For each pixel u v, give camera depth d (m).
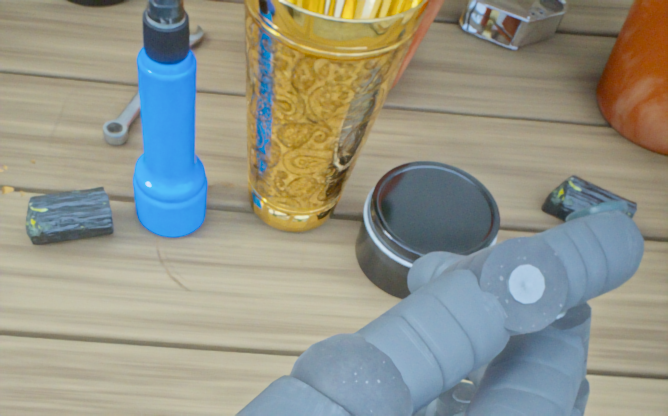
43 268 0.392
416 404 0.110
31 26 0.493
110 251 0.402
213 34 0.506
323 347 0.109
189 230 0.407
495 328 0.110
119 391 0.357
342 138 0.345
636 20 0.444
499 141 0.475
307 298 0.398
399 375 0.106
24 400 0.350
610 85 0.480
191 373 0.366
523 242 0.111
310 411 0.101
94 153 0.438
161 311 0.385
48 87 0.463
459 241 0.373
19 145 0.436
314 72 0.305
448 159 0.462
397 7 0.337
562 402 0.115
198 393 0.361
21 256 0.395
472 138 0.474
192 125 0.352
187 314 0.385
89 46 0.488
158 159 0.363
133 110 0.451
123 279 0.393
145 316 0.382
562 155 0.473
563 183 0.432
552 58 0.525
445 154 0.464
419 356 0.107
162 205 0.384
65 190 0.423
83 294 0.386
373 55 0.299
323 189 0.382
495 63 0.517
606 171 0.469
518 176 0.460
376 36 0.289
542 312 0.112
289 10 0.283
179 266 0.401
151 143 0.356
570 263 0.114
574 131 0.486
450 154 0.465
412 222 0.377
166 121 0.340
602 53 0.533
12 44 0.482
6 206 0.412
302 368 0.109
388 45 0.297
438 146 0.468
